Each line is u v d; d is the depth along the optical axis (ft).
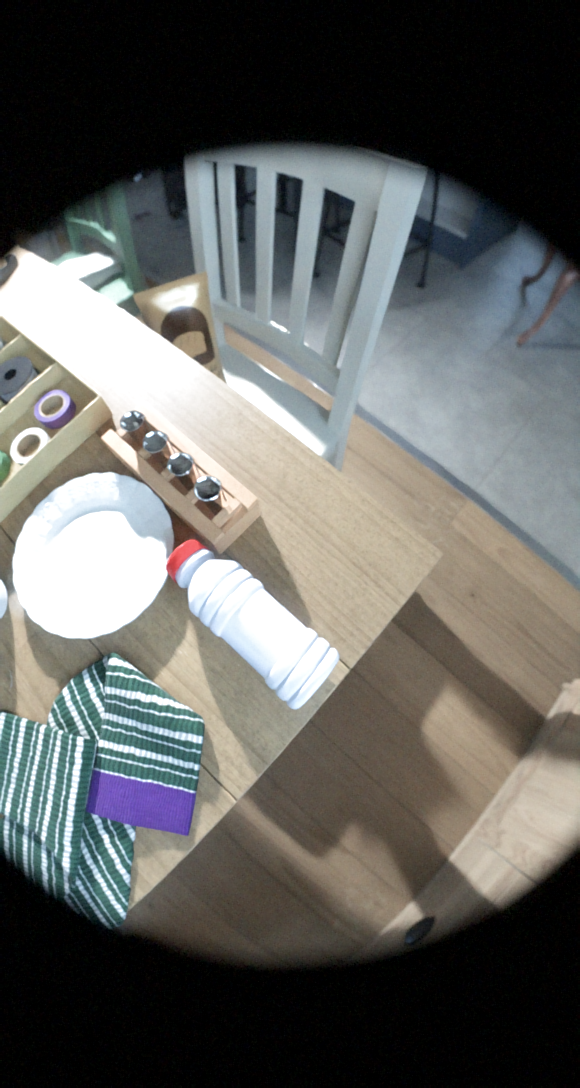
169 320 1.842
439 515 3.868
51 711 1.000
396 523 1.195
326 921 2.735
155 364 1.404
